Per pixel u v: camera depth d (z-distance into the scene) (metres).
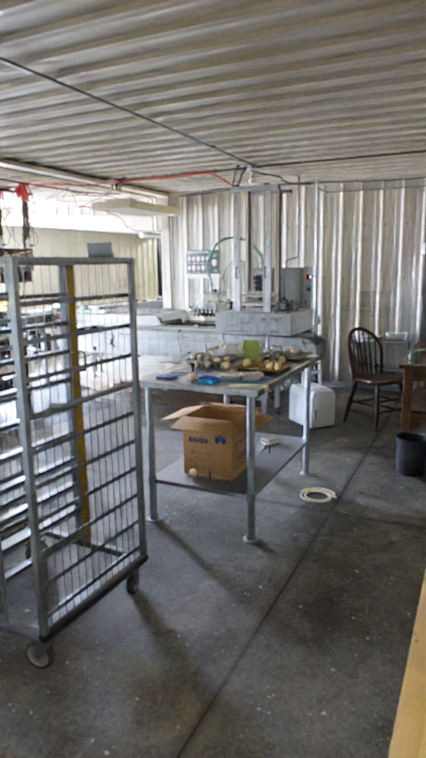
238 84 2.969
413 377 4.042
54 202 7.785
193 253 7.329
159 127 3.804
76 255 10.392
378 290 6.410
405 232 6.184
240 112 3.521
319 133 4.032
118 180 5.950
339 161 5.250
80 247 10.479
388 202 6.201
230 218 7.039
